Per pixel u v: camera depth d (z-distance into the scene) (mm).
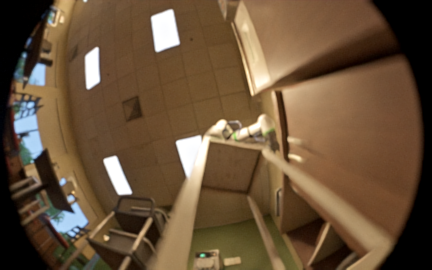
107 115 2596
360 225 102
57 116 2073
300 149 553
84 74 2333
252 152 693
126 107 2563
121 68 2367
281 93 613
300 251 620
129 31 2156
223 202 3039
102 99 2510
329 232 393
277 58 402
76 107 2524
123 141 2731
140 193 3023
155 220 739
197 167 276
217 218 3158
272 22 324
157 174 2892
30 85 1044
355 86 193
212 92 2521
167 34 2190
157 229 742
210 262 1641
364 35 84
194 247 2539
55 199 679
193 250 2446
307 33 212
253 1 351
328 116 330
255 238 2453
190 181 212
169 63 2385
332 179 343
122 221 742
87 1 1641
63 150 2216
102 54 2248
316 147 427
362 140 206
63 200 664
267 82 591
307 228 791
